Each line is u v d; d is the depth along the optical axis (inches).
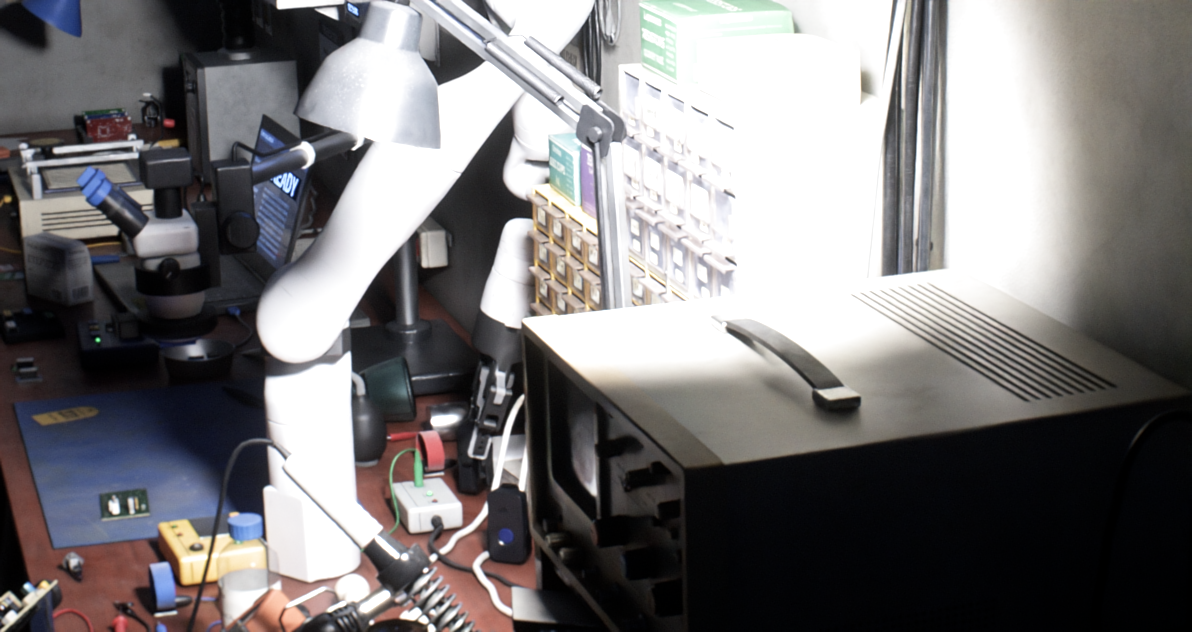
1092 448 60.01
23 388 128.74
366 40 82.35
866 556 58.43
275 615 83.30
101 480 113.77
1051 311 70.62
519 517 102.27
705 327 68.34
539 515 70.31
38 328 138.61
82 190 113.73
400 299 131.75
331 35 169.25
